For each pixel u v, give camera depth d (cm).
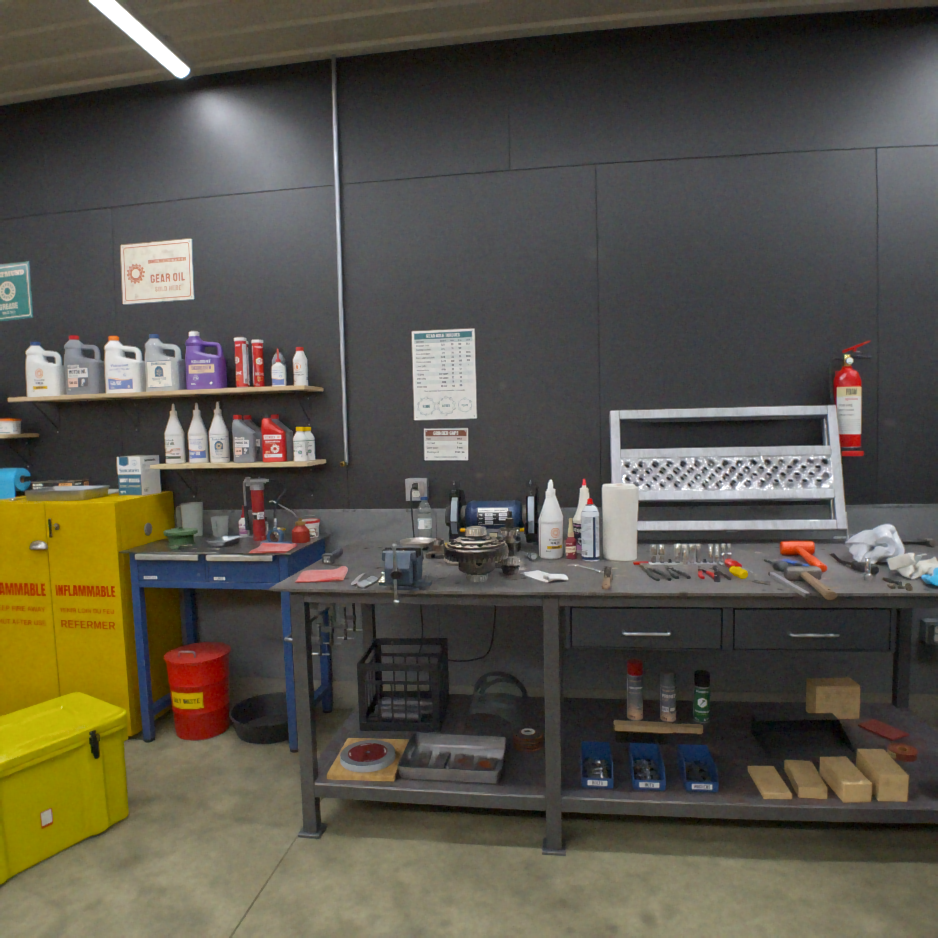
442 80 308.1
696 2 276.3
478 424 317.2
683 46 291.8
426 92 309.6
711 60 290.5
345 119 316.0
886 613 198.0
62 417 348.9
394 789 225.1
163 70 319.9
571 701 292.3
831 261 289.4
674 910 189.6
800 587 203.0
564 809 217.0
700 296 298.6
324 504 331.0
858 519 295.4
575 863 212.7
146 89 329.5
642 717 272.6
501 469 317.1
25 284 346.6
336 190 315.8
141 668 300.6
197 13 274.5
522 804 218.9
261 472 334.6
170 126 328.9
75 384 327.5
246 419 324.7
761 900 191.7
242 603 341.2
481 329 313.8
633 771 220.9
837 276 289.5
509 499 317.6
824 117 285.5
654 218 299.0
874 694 299.6
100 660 303.4
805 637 202.0
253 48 303.4
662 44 293.0
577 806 216.3
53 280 344.2
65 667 306.5
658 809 212.5
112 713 236.3
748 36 287.5
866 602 198.8
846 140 284.8
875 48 280.2
